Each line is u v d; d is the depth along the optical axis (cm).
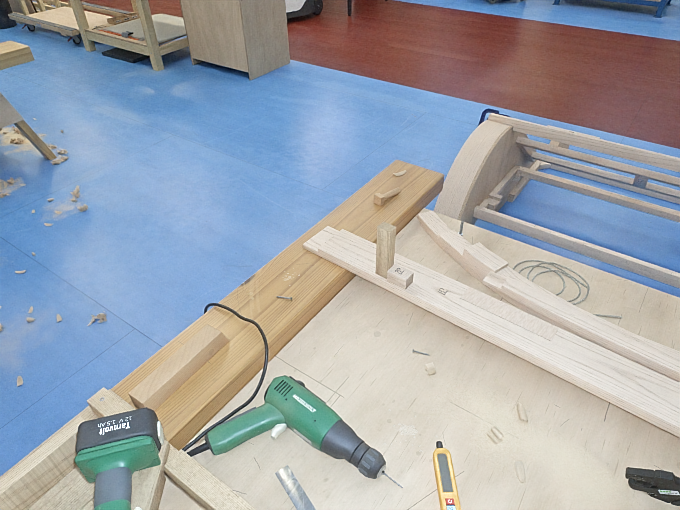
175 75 413.1
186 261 224.8
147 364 97.7
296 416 87.2
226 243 234.6
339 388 98.4
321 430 85.0
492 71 408.4
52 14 525.4
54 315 199.7
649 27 499.1
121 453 69.6
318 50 458.6
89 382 174.0
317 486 83.3
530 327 100.3
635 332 108.5
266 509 80.5
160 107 361.6
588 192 227.0
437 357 104.0
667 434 89.6
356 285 121.6
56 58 452.9
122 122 342.4
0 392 171.4
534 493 81.8
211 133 326.7
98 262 225.2
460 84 387.1
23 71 427.0
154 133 328.1
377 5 587.0
